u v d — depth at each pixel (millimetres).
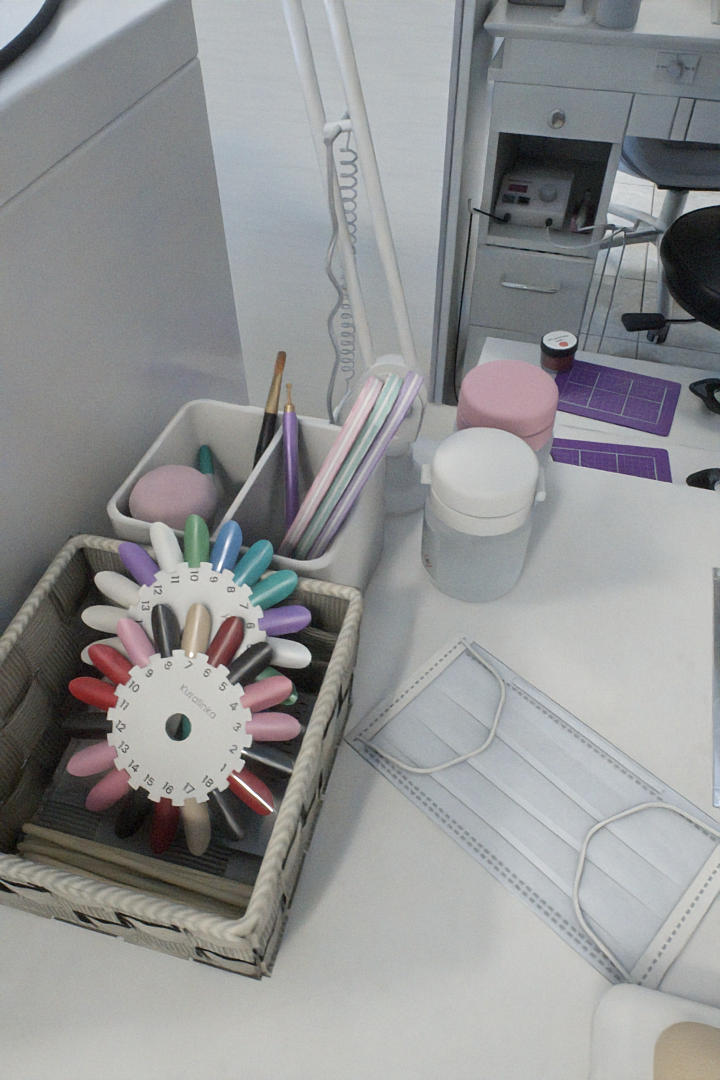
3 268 331
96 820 379
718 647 441
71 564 382
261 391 1260
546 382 464
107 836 373
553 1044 317
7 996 331
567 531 504
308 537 388
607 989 329
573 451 1088
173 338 488
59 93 342
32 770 375
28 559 390
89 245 385
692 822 375
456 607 464
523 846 366
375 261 1034
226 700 354
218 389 569
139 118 404
